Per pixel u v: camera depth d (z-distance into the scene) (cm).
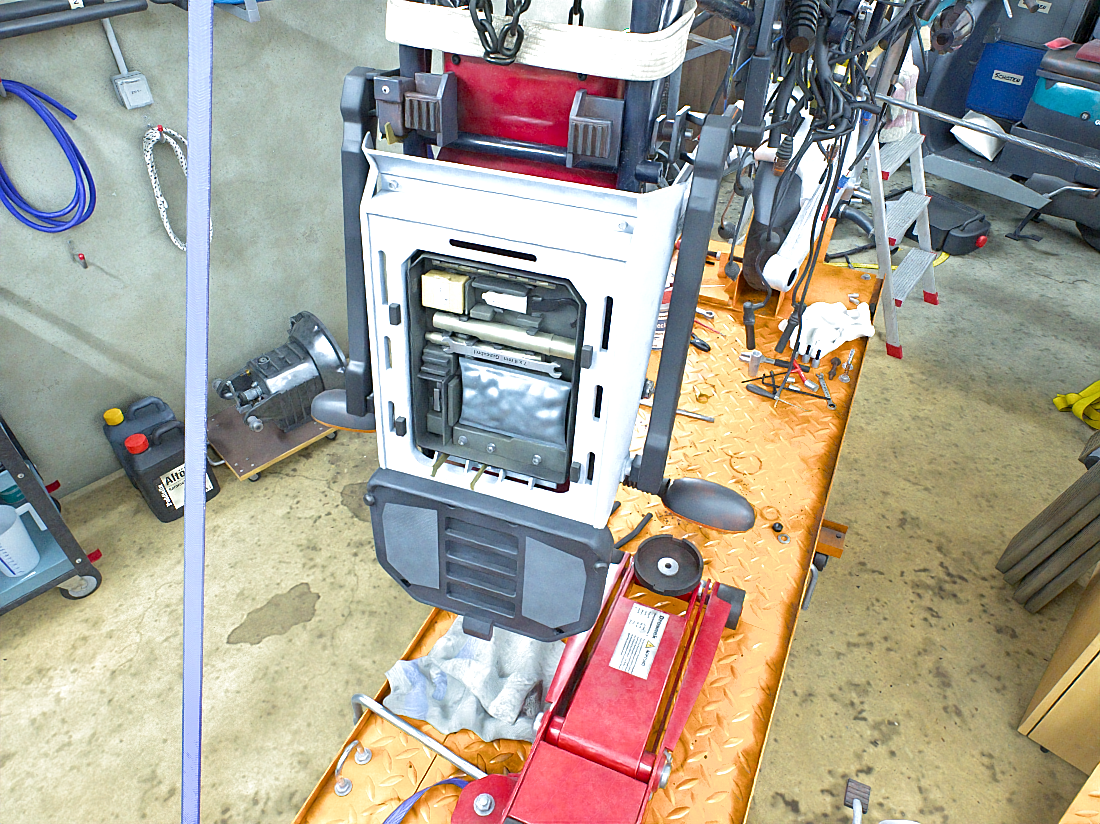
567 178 75.2
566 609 92.3
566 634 94.5
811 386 184.7
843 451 247.5
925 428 254.9
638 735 109.3
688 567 133.6
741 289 214.9
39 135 186.5
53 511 185.7
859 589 208.8
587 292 71.7
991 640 196.9
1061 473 239.4
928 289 305.5
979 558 215.9
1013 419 257.7
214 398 256.0
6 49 174.1
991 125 345.1
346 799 117.2
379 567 215.9
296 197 240.3
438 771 120.0
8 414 213.7
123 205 207.2
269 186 232.6
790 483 163.8
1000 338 290.6
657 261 71.6
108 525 228.3
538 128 73.0
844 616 202.6
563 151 72.1
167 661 195.2
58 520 187.7
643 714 111.8
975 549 218.2
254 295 247.2
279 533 225.3
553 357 80.8
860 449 248.1
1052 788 169.9
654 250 70.4
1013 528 223.6
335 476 241.9
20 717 184.7
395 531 95.4
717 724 125.1
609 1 287.3
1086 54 293.4
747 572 147.1
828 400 182.5
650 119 69.1
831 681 189.2
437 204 74.6
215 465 235.8
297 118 228.1
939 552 217.6
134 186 206.7
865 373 276.3
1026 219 339.4
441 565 95.9
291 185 237.2
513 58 65.4
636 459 84.1
